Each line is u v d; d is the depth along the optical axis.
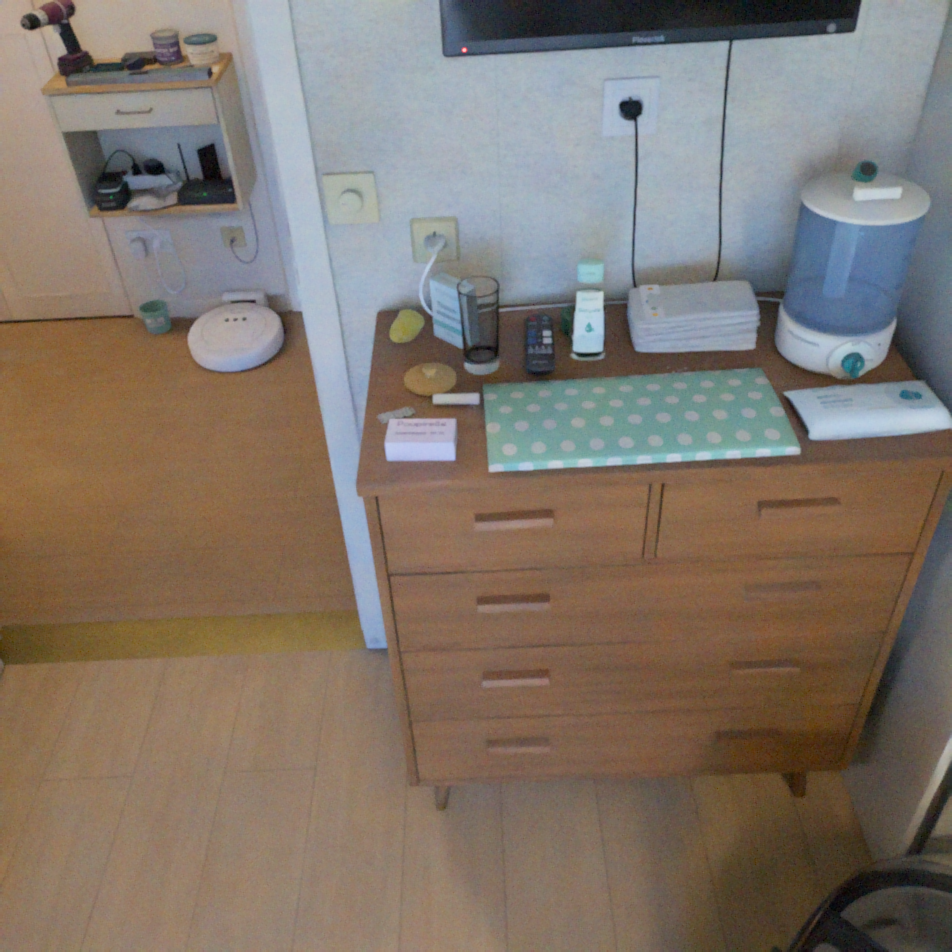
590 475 1.252
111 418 2.967
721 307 1.433
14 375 3.190
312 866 1.791
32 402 3.058
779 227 1.543
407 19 1.332
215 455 2.793
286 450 2.795
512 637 1.475
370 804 1.885
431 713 1.599
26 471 2.779
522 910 1.707
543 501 1.293
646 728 1.635
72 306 3.424
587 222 1.532
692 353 1.464
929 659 1.477
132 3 2.781
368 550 1.988
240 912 1.731
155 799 1.919
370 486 1.258
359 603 2.094
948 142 1.345
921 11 1.337
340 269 1.580
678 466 1.255
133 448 2.840
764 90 1.402
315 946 1.677
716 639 1.486
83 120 2.736
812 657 1.516
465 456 1.294
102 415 2.982
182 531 2.541
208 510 2.602
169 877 1.789
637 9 1.221
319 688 2.113
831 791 1.858
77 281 3.359
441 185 1.488
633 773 1.724
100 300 3.409
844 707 1.603
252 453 2.792
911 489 1.288
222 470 2.736
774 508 1.281
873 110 1.424
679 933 1.663
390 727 2.023
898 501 1.302
